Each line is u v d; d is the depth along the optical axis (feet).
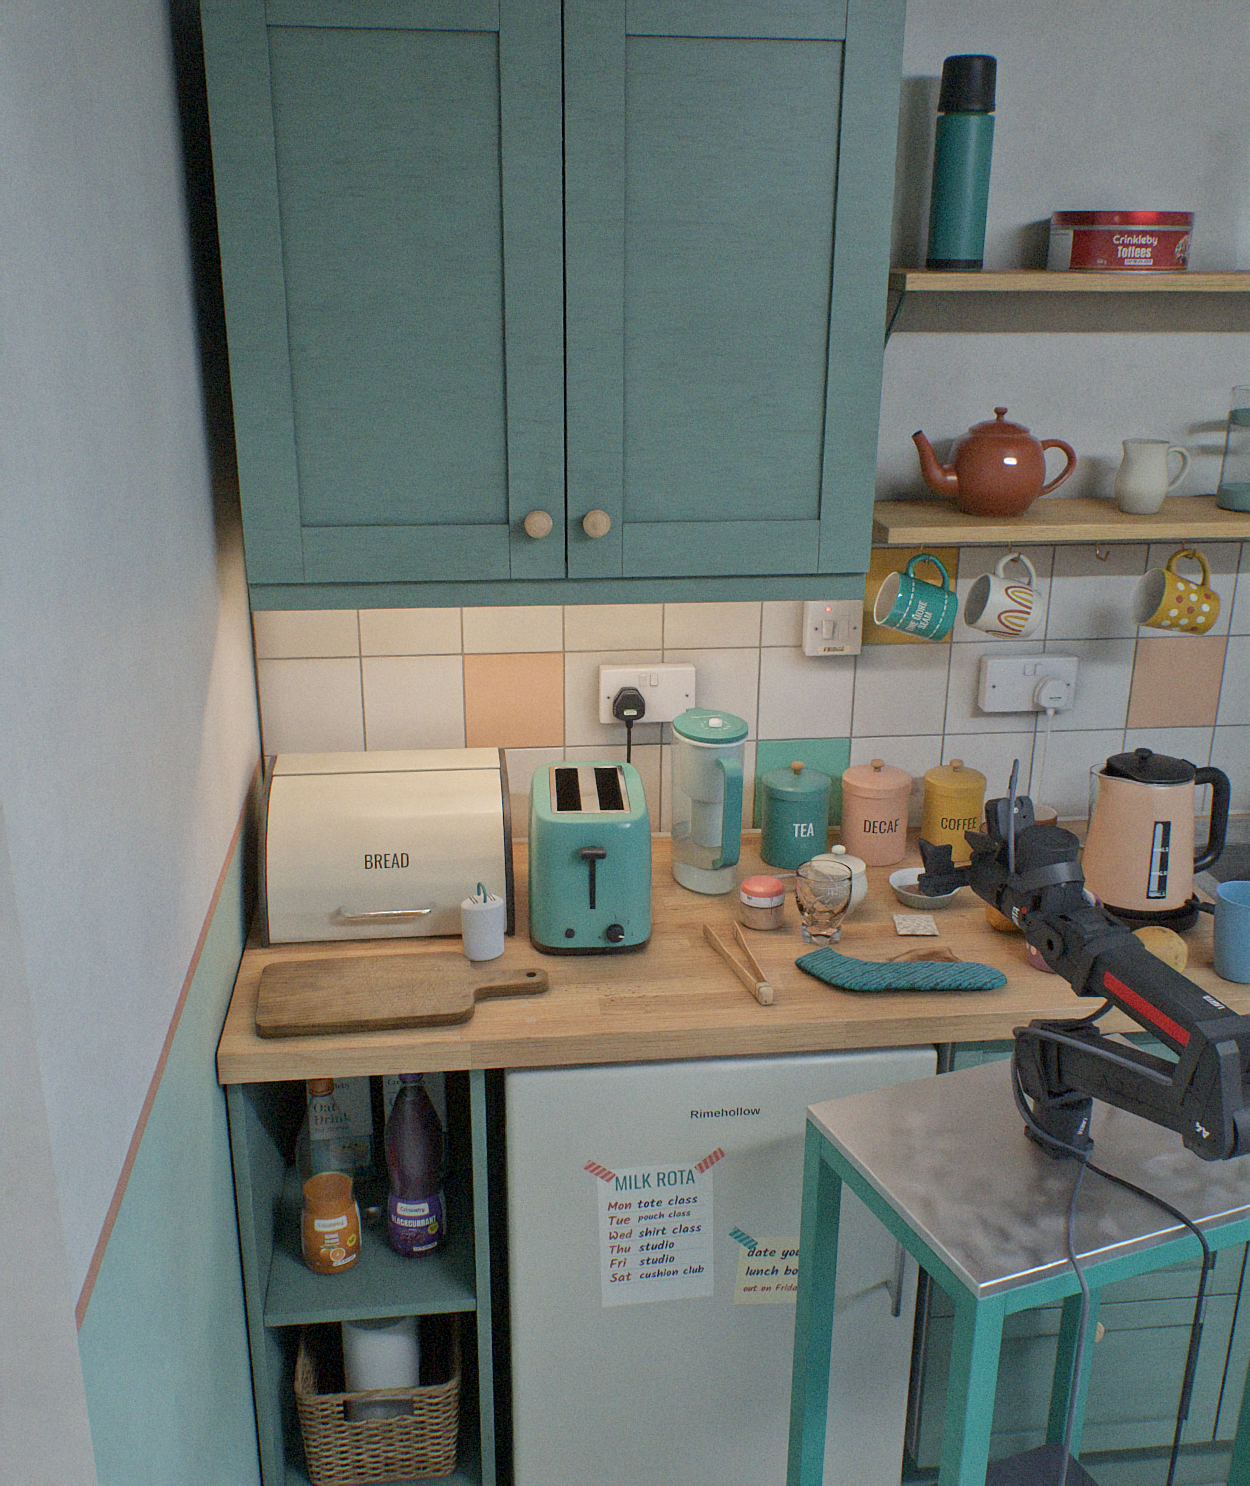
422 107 5.660
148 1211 4.498
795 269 6.026
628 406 6.126
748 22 5.677
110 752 4.195
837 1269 6.561
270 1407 6.517
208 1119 5.599
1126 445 7.048
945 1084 5.781
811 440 6.267
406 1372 6.938
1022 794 8.058
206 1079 5.583
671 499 6.277
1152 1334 7.028
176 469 5.389
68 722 3.748
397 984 6.186
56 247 3.799
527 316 5.934
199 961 5.514
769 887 6.787
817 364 6.164
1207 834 7.946
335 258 5.800
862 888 6.933
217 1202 5.743
